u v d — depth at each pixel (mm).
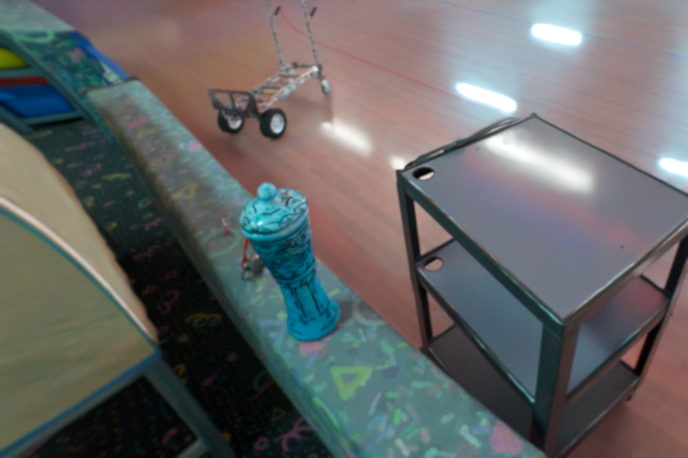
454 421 814
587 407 1490
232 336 1940
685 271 1226
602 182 1205
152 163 1584
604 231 1041
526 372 1133
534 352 1182
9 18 3193
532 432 1136
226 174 1524
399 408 836
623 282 928
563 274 931
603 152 1332
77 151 3347
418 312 1583
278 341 963
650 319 1253
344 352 942
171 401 1231
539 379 974
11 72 3476
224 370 1794
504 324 1259
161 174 1522
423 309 1626
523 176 1232
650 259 981
